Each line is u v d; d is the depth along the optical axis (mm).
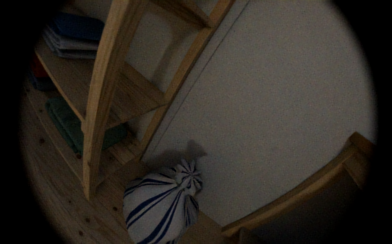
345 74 374
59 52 402
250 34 461
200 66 570
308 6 355
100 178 551
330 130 447
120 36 211
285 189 590
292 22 394
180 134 714
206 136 661
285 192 594
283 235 675
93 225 491
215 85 572
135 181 586
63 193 503
